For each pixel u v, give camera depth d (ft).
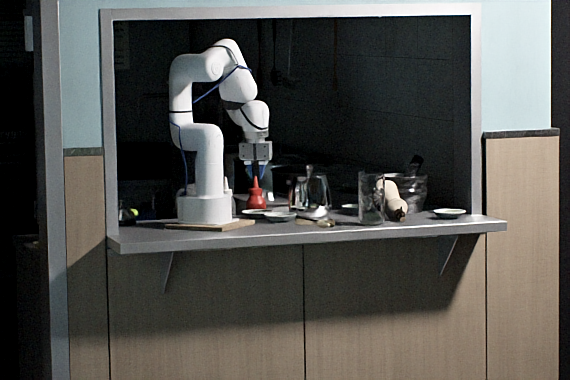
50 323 15.042
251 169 16.157
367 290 15.969
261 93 24.452
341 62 21.070
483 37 16.163
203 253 15.433
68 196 14.994
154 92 27.830
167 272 15.057
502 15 16.203
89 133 15.066
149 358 15.368
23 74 34.487
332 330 15.898
